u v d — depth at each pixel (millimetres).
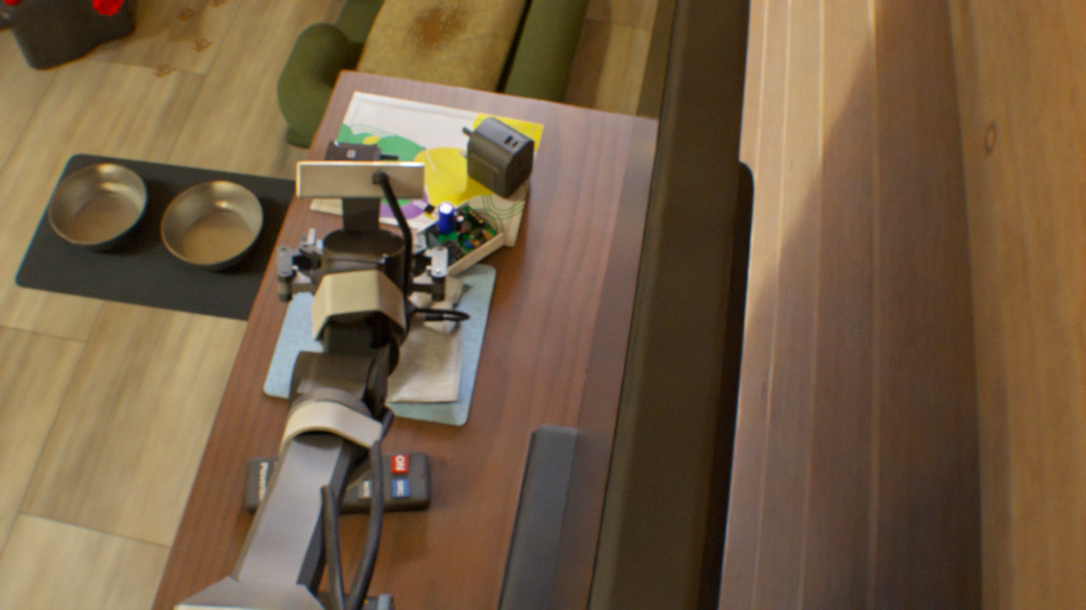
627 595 220
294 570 552
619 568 223
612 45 2130
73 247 1816
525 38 1960
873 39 627
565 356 1056
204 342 1739
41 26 1939
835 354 592
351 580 930
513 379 1040
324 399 674
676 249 266
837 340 593
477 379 1038
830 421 576
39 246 1814
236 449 988
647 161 337
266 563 554
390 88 1225
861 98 628
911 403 442
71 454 1625
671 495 232
